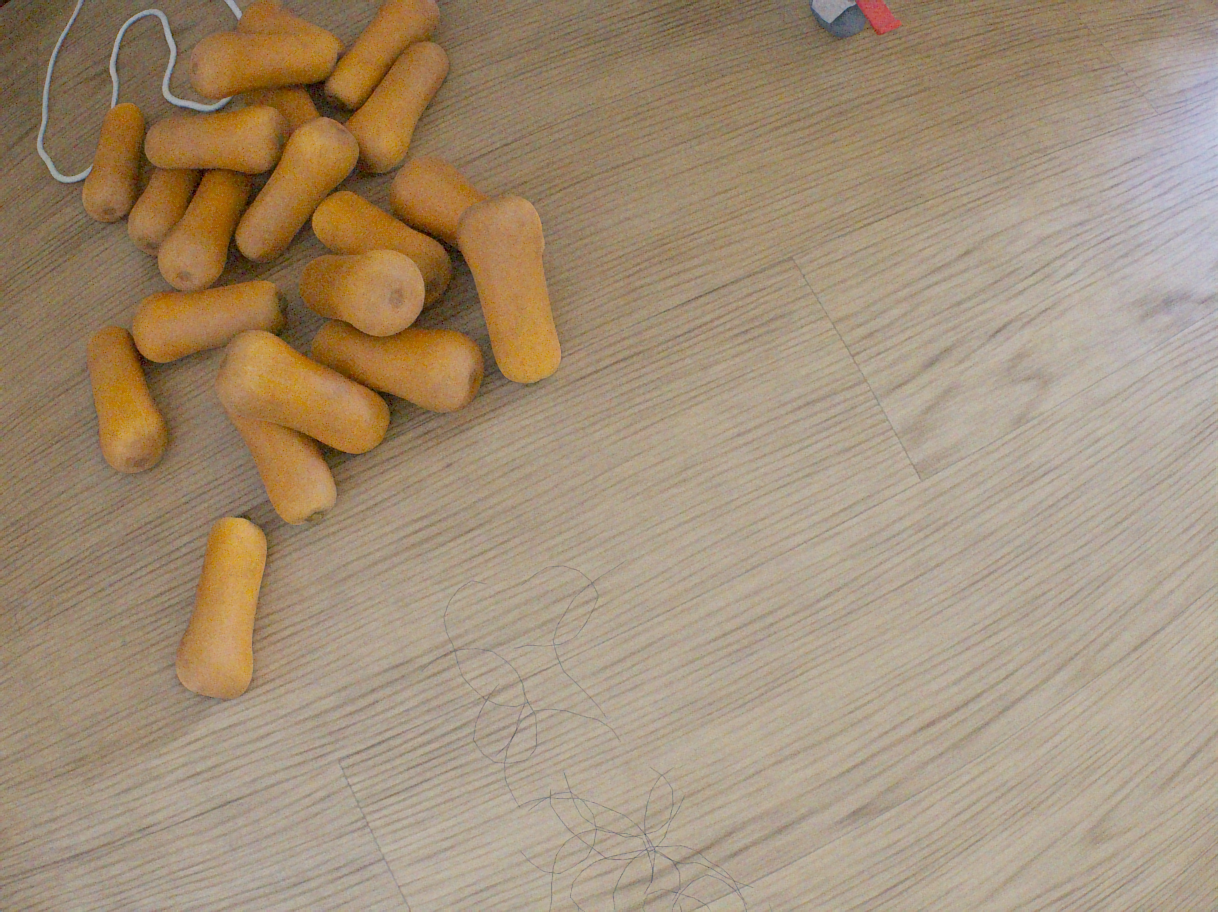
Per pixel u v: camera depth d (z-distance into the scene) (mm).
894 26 618
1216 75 677
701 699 562
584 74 687
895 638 564
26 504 620
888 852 528
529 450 608
